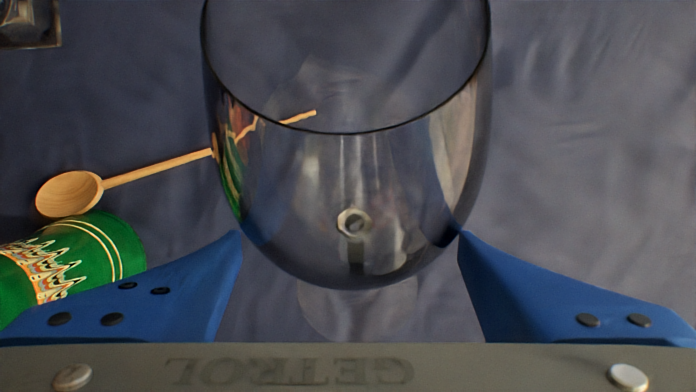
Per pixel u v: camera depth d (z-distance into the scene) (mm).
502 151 508
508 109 504
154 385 79
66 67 503
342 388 78
